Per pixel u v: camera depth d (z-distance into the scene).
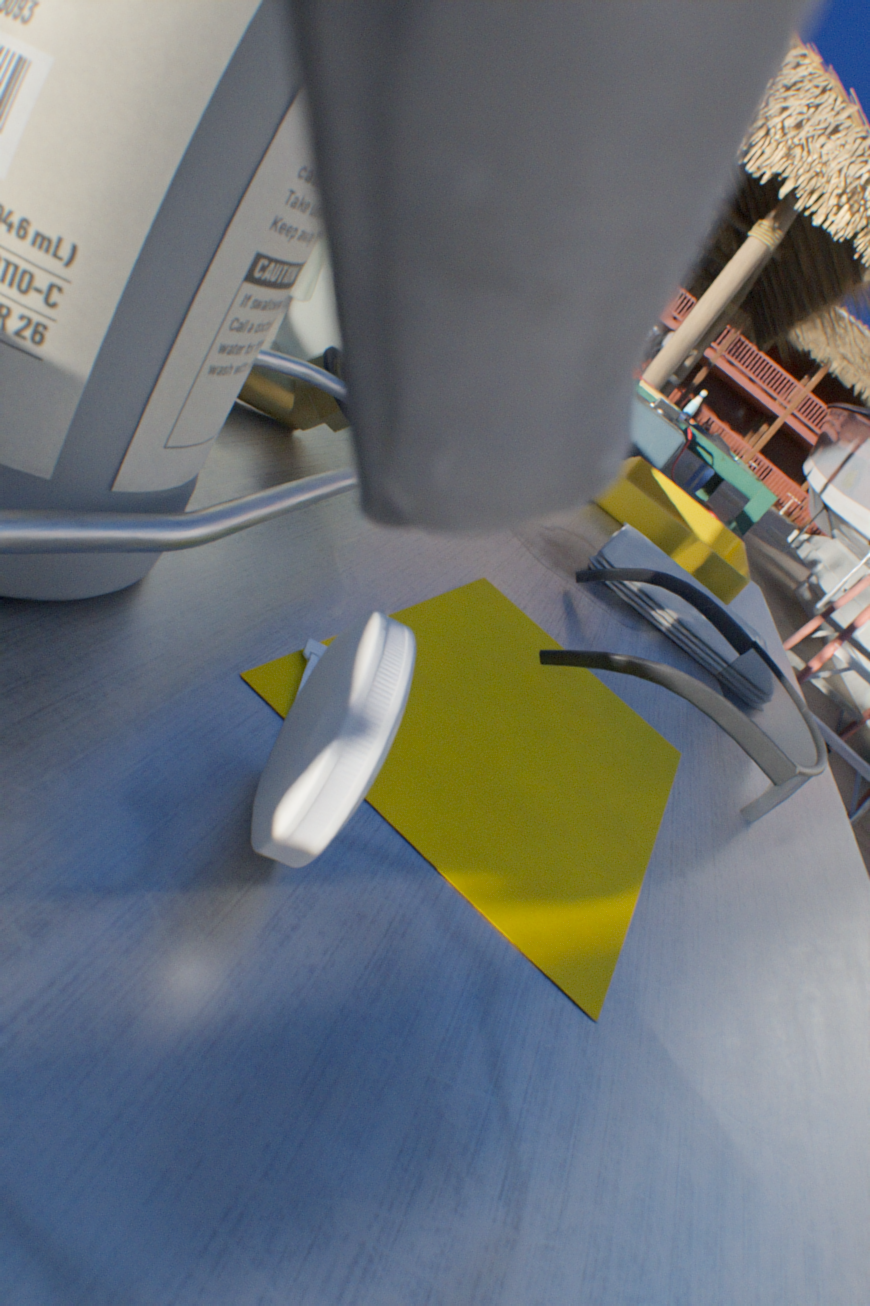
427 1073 0.131
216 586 0.207
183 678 0.171
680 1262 0.128
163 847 0.134
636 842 0.241
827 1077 0.204
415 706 0.221
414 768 0.198
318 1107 0.114
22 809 0.121
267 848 0.127
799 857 0.320
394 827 0.176
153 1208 0.089
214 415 0.155
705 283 11.203
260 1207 0.097
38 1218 0.079
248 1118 0.106
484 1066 0.139
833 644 2.903
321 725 0.122
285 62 0.103
